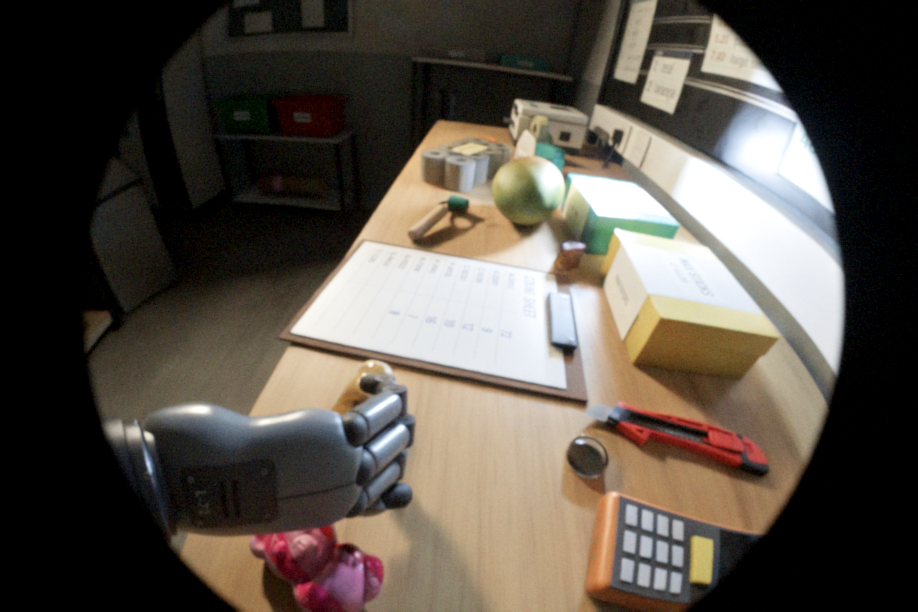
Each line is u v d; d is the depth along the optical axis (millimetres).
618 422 297
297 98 2110
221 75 2041
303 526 154
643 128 854
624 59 1031
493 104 2128
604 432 300
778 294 408
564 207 687
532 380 333
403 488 218
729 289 382
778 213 415
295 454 146
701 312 337
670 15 732
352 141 2299
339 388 309
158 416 127
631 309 388
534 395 326
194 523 125
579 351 374
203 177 2279
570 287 474
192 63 1876
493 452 275
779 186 437
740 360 345
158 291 1665
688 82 699
